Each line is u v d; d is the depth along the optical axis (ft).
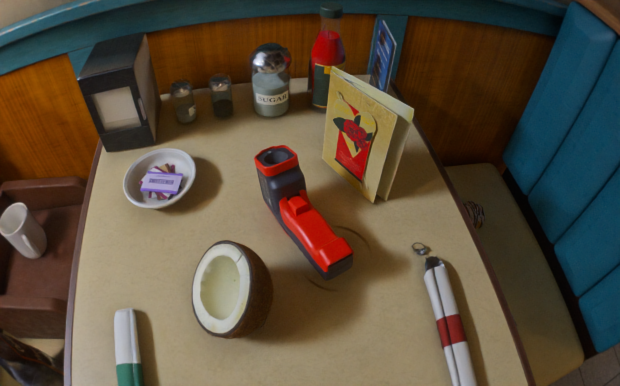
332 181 1.886
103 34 1.838
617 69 1.681
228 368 1.296
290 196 1.562
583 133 2.164
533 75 2.755
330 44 1.867
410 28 2.278
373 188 1.738
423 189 1.879
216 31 2.069
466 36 2.373
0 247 2.021
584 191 2.260
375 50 2.178
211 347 1.344
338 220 1.741
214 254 1.360
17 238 1.866
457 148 3.408
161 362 1.285
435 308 1.424
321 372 1.304
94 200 1.752
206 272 1.383
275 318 1.436
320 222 1.502
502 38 2.407
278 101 2.062
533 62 2.630
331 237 1.464
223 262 1.383
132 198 1.655
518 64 2.637
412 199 1.835
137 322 1.378
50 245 2.220
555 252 2.680
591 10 1.754
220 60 2.245
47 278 2.059
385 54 1.965
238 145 2.022
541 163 2.768
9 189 2.159
